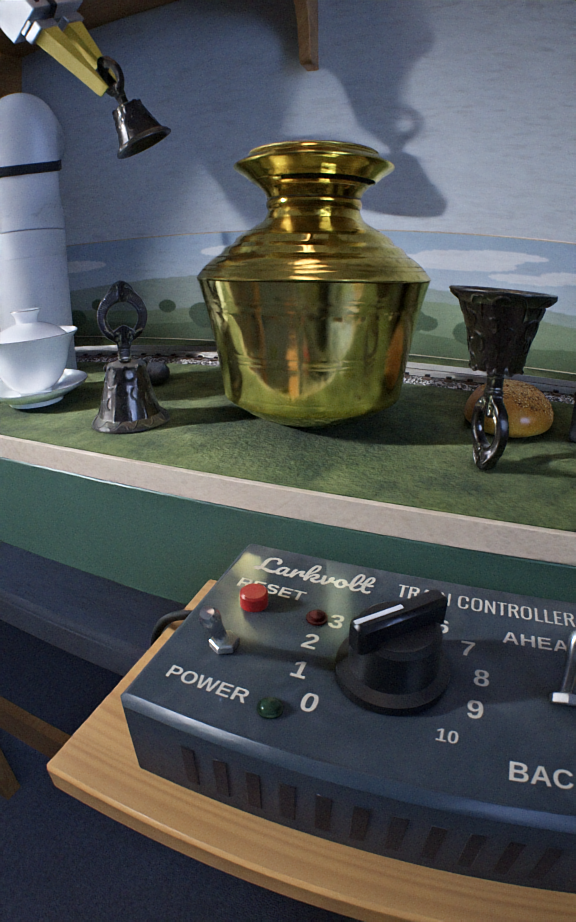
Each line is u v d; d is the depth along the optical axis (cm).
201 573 34.6
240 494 31.0
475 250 59.1
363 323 31.3
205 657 20.4
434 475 31.0
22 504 40.3
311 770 15.6
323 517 29.4
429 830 14.5
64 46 42.0
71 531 38.7
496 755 15.2
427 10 51.9
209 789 18.3
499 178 57.1
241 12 60.2
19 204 48.7
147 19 65.1
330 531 29.5
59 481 37.3
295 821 17.0
